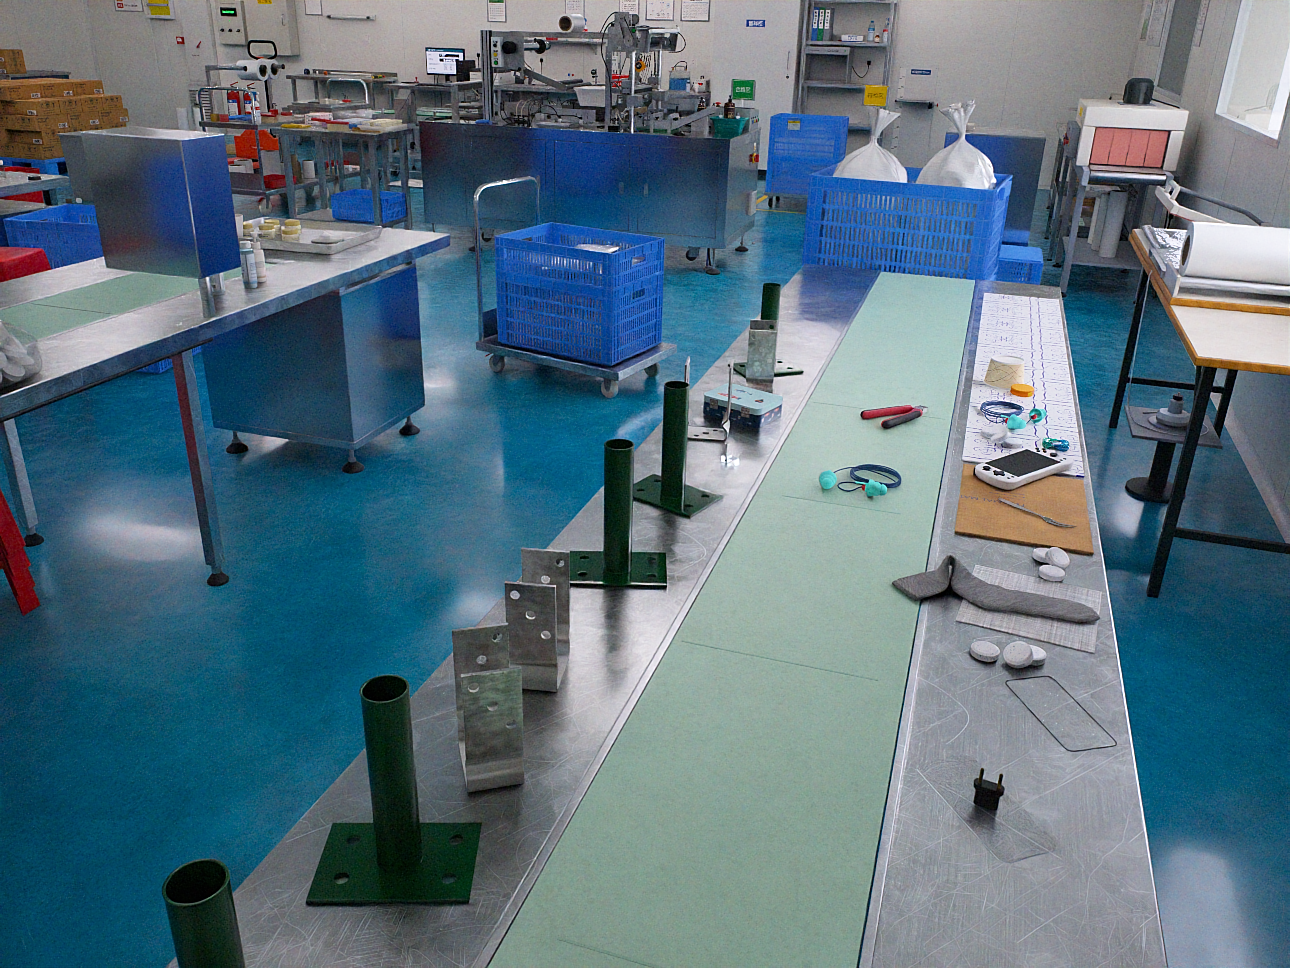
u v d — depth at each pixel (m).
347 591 2.970
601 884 0.979
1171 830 2.161
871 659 1.336
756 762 1.145
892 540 1.646
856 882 0.989
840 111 11.124
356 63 12.665
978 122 10.741
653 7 11.321
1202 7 6.745
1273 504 3.657
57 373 2.297
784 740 1.181
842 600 1.471
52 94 10.184
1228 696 2.603
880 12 10.643
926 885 0.990
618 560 1.511
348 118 7.511
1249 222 4.688
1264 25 5.648
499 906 0.954
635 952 0.908
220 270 2.680
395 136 7.059
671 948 0.913
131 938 1.848
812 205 3.572
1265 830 2.168
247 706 2.470
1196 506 3.642
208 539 2.928
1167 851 2.105
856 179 3.479
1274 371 2.586
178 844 2.058
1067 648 1.375
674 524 1.684
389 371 3.806
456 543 3.255
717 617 1.421
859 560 1.582
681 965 0.897
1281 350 2.698
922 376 2.419
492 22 11.948
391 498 3.544
